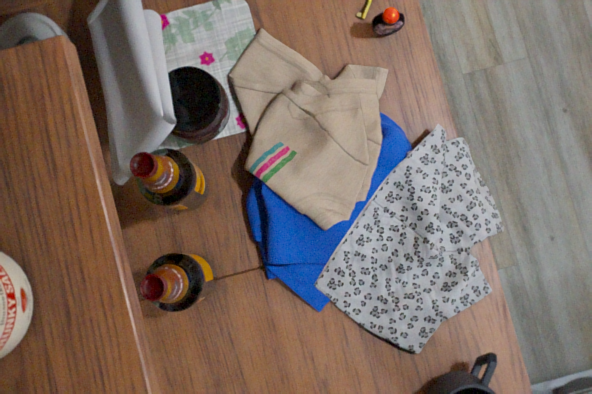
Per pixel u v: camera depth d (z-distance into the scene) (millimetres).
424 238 962
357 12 1018
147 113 841
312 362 977
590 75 1936
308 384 975
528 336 1878
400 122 1005
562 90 1933
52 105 541
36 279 530
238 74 1005
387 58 1013
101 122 1005
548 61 1939
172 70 928
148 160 726
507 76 1936
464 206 991
